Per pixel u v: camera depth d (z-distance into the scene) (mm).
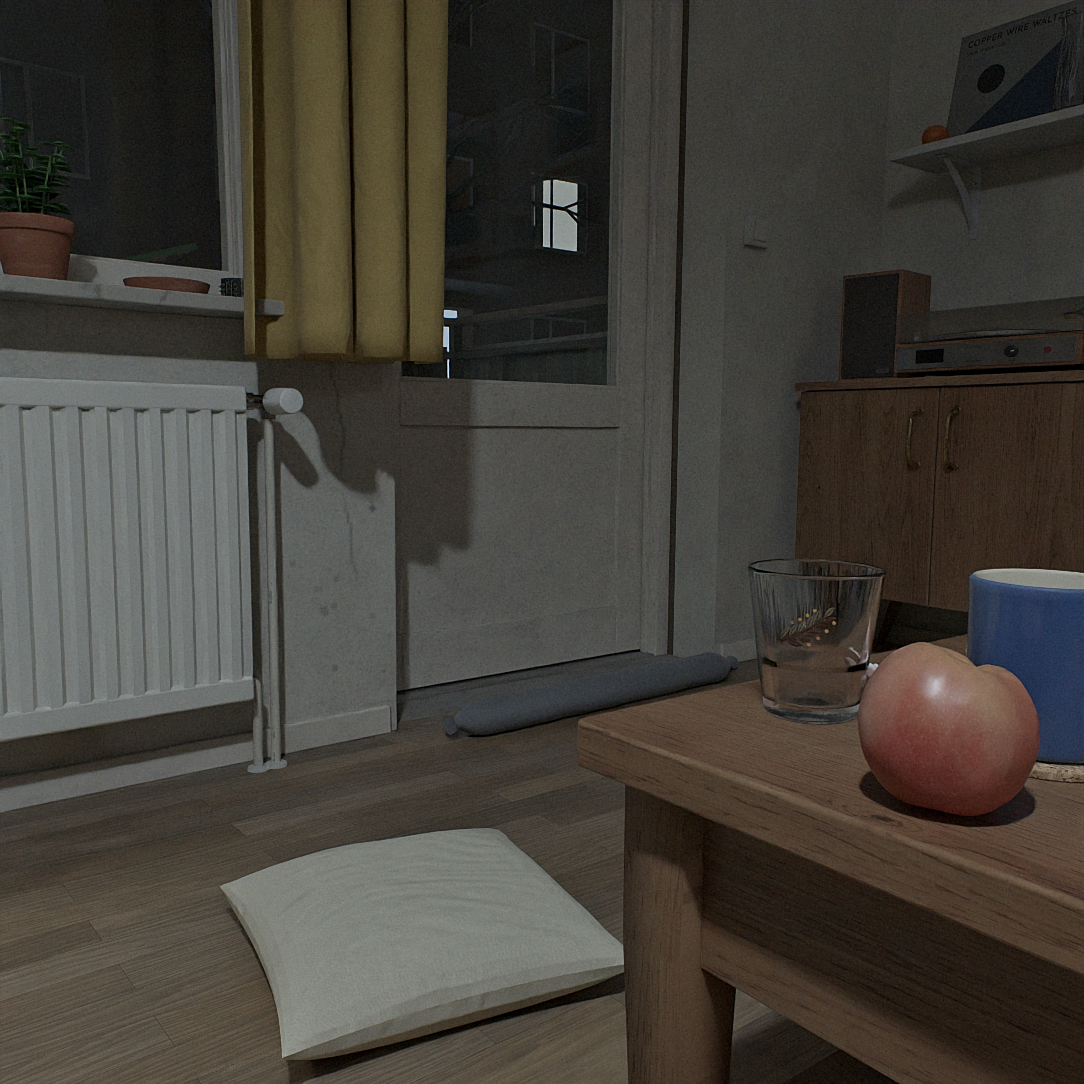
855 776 536
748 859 582
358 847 1233
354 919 1061
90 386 1543
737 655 2682
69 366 1625
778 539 2763
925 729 460
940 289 2782
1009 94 2560
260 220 1711
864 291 2622
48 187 1518
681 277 2652
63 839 1513
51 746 1663
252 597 1848
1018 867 427
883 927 514
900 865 458
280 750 1838
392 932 1041
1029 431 2189
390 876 1148
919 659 477
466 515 2405
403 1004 985
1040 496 2179
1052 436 2152
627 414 2677
